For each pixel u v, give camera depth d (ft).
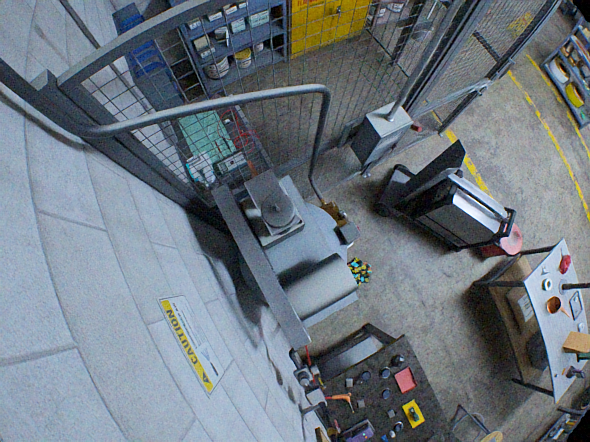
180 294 2.441
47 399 0.649
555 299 5.622
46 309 0.900
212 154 6.198
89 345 1.046
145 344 1.497
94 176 1.886
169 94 5.735
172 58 9.138
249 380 2.876
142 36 1.459
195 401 1.622
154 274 2.152
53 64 1.738
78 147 1.794
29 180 1.112
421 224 8.657
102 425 0.818
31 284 0.877
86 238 1.454
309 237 4.701
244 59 9.394
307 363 7.863
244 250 3.648
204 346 2.296
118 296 1.500
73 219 1.400
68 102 1.513
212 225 5.930
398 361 5.423
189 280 2.900
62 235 1.237
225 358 2.615
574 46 7.798
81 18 2.835
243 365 2.998
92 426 0.766
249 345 3.738
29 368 0.655
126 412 1.001
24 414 0.503
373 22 10.146
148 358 1.441
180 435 1.240
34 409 0.562
